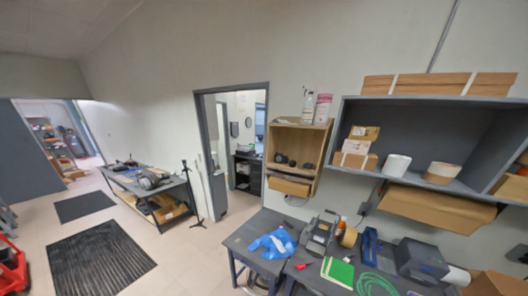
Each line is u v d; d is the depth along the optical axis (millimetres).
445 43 659
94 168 5233
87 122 4832
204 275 1804
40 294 1471
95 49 2481
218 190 2574
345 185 1211
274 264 1097
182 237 2359
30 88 2743
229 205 3274
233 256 1332
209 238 2365
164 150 2612
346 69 902
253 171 3287
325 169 1243
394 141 898
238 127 3283
